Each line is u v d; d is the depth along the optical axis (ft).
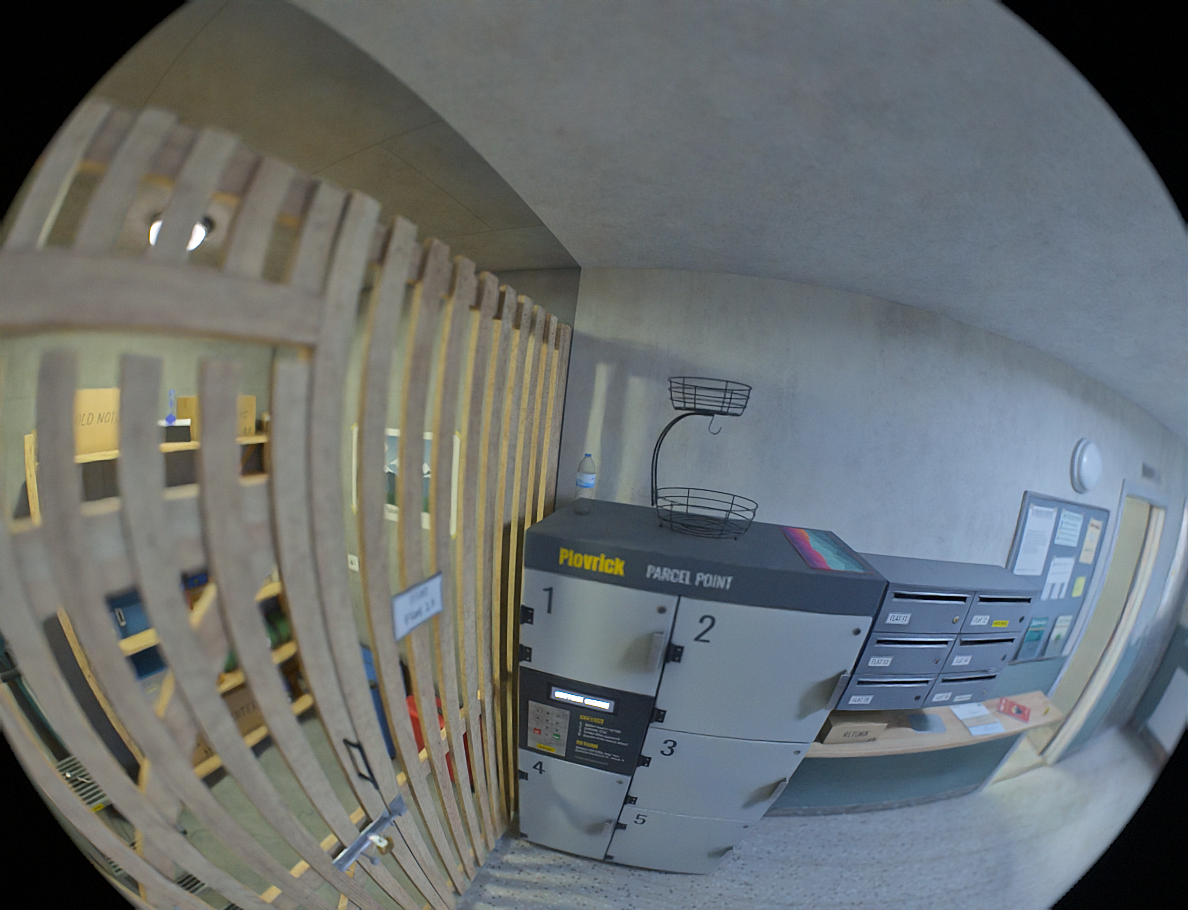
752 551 2.921
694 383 3.992
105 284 0.387
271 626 5.037
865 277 2.931
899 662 2.888
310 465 1.412
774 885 2.877
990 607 2.544
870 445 3.580
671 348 4.001
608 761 3.158
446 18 0.657
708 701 2.815
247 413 4.472
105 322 0.437
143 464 0.679
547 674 3.160
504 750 3.894
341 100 1.074
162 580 0.744
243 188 0.749
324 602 1.526
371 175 1.975
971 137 0.709
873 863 2.703
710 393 3.965
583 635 3.005
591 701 3.079
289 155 1.439
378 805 1.717
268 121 1.006
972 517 3.282
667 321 3.968
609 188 2.337
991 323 2.700
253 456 5.630
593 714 3.105
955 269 2.084
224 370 0.937
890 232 2.010
